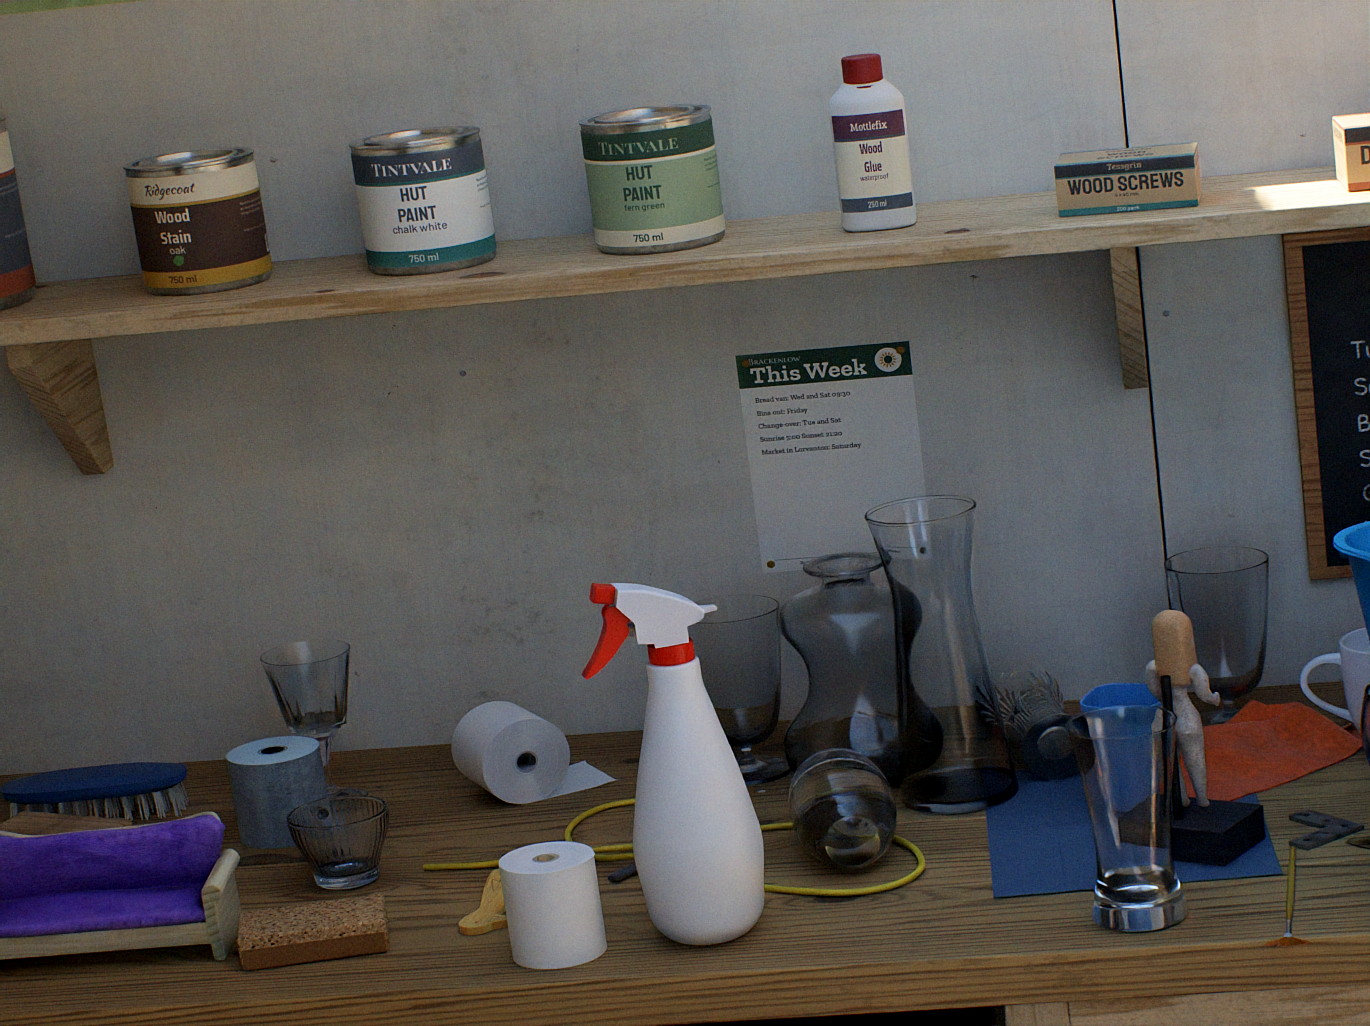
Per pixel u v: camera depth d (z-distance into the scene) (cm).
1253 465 291.6
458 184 278.1
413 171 276.7
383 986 249.0
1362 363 287.1
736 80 286.9
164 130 293.7
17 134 295.2
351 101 291.1
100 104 293.6
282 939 254.7
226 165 280.2
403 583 303.2
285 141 292.8
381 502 301.2
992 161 286.5
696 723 245.4
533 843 276.8
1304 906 244.5
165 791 297.4
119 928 257.6
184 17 290.6
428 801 290.7
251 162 282.9
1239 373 289.4
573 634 302.8
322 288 278.0
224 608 305.8
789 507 297.1
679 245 276.5
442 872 272.4
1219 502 292.8
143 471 302.8
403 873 273.2
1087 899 250.6
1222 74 282.3
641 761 247.6
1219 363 289.3
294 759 281.2
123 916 257.6
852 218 275.4
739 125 288.0
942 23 283.7
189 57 291.6
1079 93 284.1
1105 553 295.3
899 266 269.5
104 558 305.6
